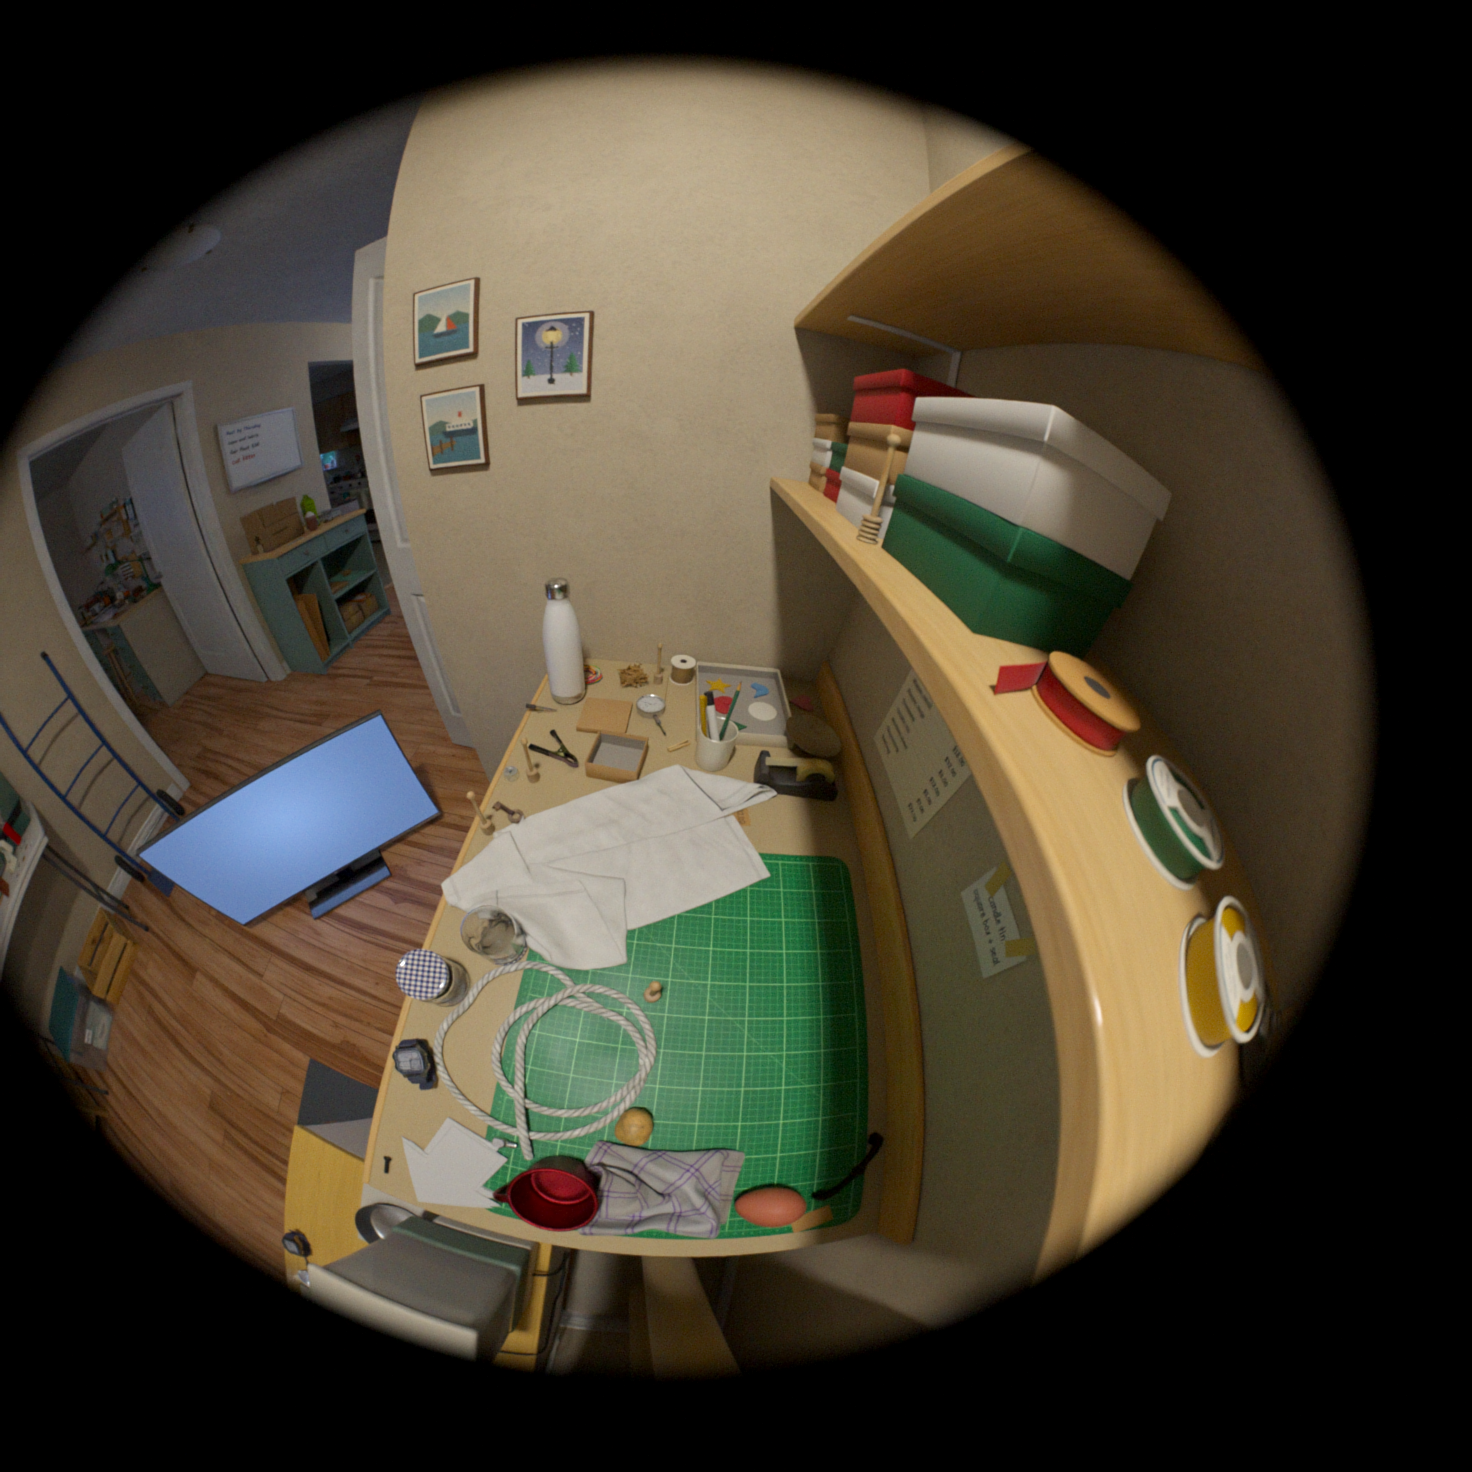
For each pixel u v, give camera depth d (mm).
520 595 862
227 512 1270
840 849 609
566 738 766
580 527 740
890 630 223
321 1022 756
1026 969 226
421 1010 377
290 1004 762
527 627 923
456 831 1386
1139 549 129
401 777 1153
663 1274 173
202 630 1686
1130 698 172
